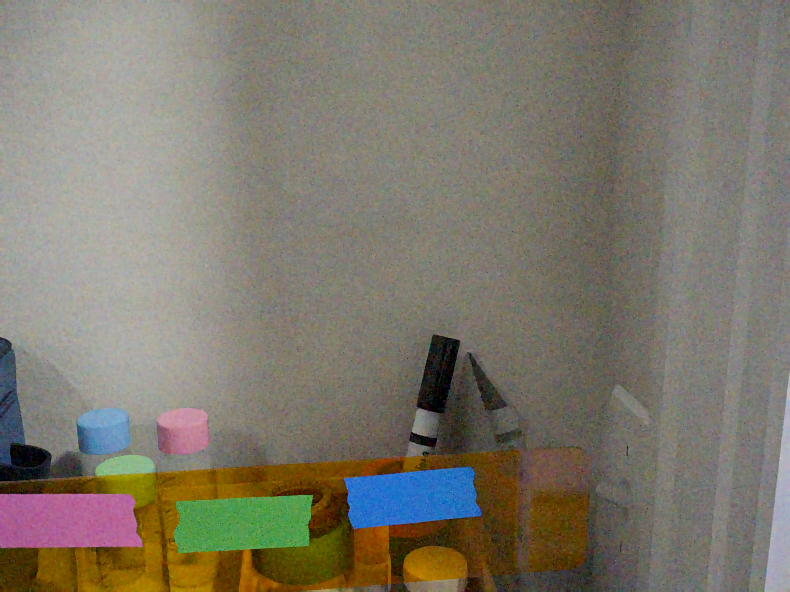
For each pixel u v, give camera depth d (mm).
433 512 371
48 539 351
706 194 358
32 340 470
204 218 466
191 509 356
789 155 292
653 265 444
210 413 494
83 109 445
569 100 476
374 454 513
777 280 302
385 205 477
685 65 359
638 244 462
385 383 503
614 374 503
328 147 466
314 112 460
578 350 514
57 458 488
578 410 524
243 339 486
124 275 468
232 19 443
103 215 459
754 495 322
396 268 487
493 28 462
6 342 445
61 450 488
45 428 483
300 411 501
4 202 451
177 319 478
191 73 447
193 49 444
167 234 466
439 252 488
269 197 468
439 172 477
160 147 454
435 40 459
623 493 474
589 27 468
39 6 430
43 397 479
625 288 482
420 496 368
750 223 323
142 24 438
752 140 317
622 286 486
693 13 352
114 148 451
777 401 308
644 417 454
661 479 402
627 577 482
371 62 458
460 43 461
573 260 500
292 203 470
